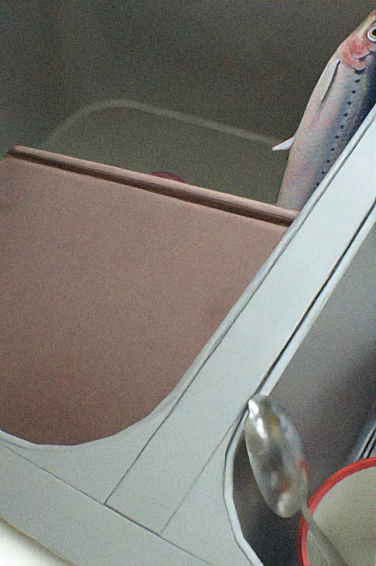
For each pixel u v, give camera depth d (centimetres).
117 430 38.8
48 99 68.5
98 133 70.0
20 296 46.1
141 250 42.7
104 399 40.0
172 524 23.1
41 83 66.9
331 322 30.1
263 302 28.6
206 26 59.9
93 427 39.6
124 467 24.7
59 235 46.5
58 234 46.6
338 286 29.2
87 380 41.0
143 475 24.4
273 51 57.9
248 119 65.2
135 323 40.9
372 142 34.1
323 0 51.8
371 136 34.4
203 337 38.5
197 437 25.1
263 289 29.1
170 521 23.2
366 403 43.8
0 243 48.9
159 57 65.7
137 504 23.7
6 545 23.7
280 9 54.5
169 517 23.3
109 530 23.2
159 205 43.4
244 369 26.7
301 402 30.3
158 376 38.9
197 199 42.5
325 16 52.7
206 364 27.1
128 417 38.8
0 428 42.8
